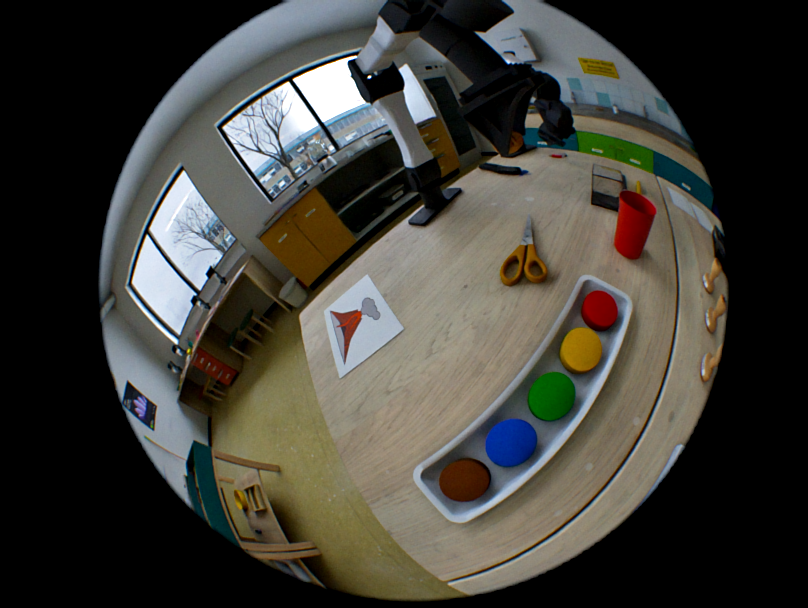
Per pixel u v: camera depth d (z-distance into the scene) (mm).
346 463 191
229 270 1639
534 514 66
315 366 345
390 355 291
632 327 134
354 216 2383
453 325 277
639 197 131
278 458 758
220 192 1247
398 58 1415
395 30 81
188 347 1427
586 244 242
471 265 336
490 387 198
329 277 1938
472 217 430
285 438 865
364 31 858
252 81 689
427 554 60
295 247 1584
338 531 343
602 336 156
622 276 176
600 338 156
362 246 2034
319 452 741
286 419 974
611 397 110
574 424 112
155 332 902
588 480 62
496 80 110
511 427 143
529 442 123
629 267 173
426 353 267
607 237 223
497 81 111
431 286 347
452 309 296
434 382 234
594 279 190
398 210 2094
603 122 581
